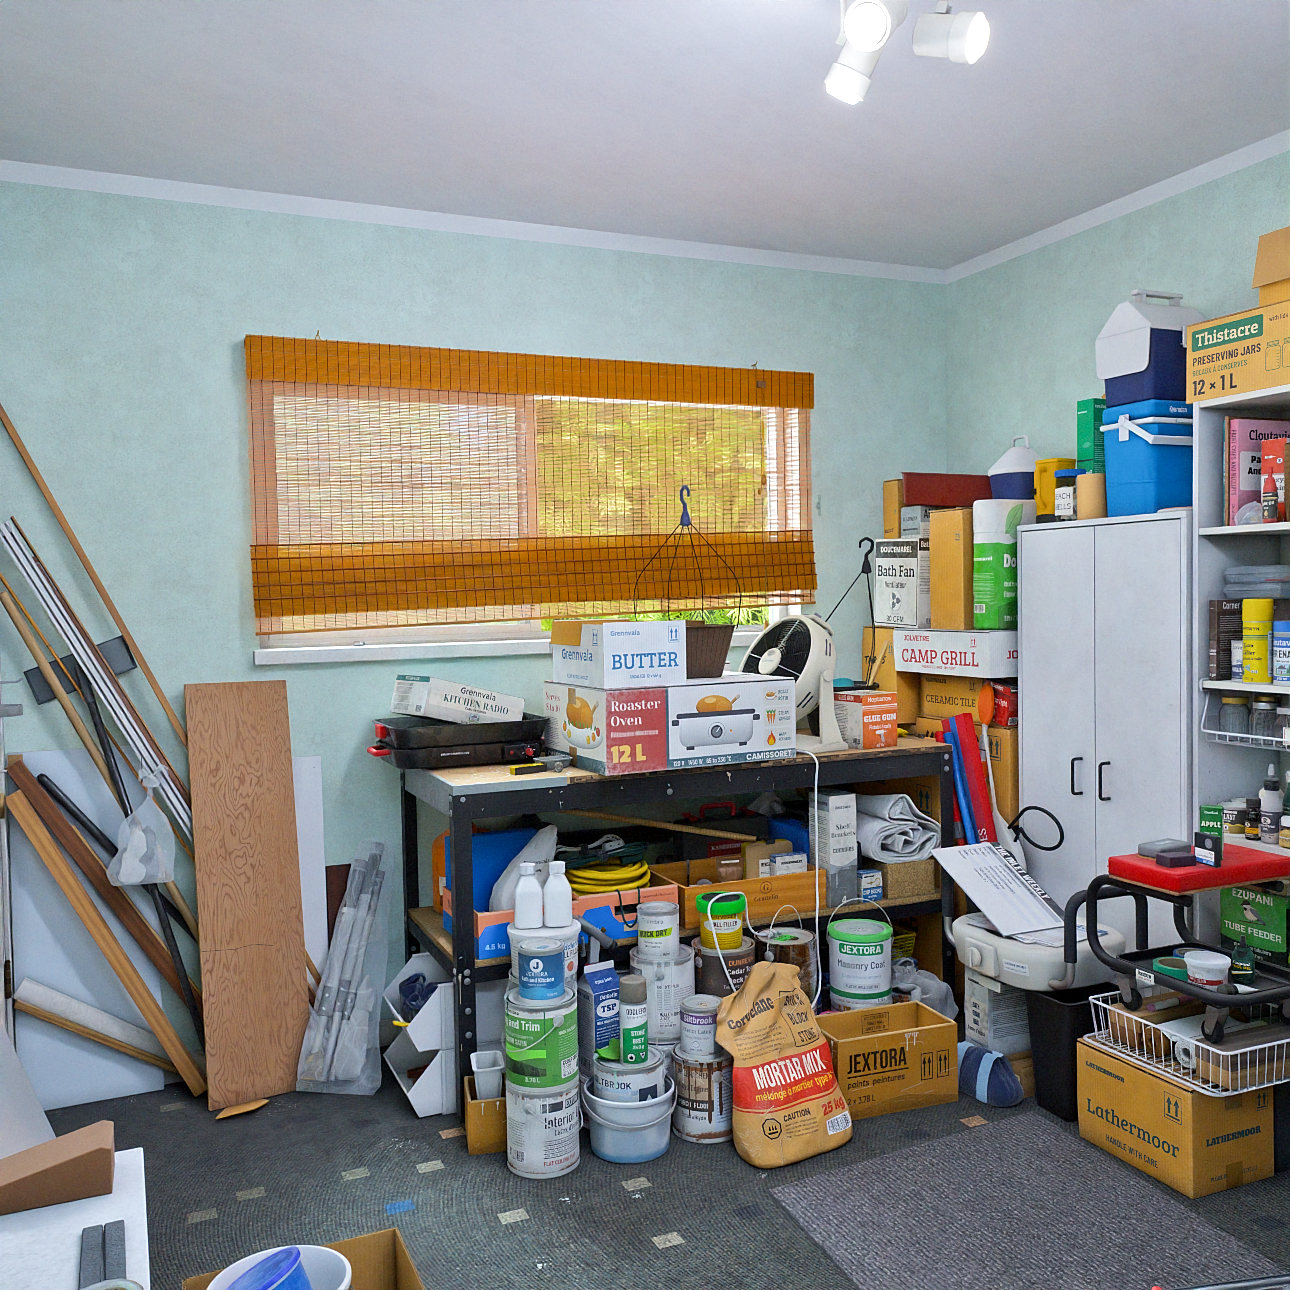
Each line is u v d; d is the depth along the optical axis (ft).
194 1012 10.337
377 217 11.305
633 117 9.346
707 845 11.890
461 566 11.531
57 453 10.281
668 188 10.978
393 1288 6.587
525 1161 8.889
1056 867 11.217
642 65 8.443
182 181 10.606
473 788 9.765
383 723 11.305
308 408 10.971
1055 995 10.129
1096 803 10.731
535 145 9.882
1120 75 8.808
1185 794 9.842
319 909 11.161
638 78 8.651
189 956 10.837
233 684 10.784
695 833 11.828
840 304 13.393
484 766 10.806
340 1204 8.569
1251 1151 8.654
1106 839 10.640
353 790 11.378
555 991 8.973
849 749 11.483
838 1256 7.746
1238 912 9.529
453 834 9.736
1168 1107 8.591
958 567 11.896
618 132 9.640
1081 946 9.817
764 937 10.568
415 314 11.476
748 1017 9.397
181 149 9.865
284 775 10.904
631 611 12.282
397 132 9.564
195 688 10.600
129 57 8.217
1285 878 8.937
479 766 10.813
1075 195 11.448
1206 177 10.675
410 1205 8.526
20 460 10.172
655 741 10.295
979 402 13.493
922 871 11.691
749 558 12.797
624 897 10.401
